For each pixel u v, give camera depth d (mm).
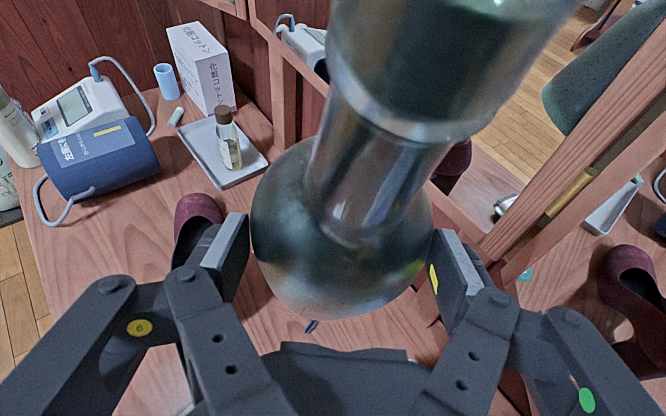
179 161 642
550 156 224
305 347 87
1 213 1394
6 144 556
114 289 95
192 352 75
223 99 699
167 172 624
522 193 252
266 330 479
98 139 525
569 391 102
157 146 658
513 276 274
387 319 503
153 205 581
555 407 97
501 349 82
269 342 470
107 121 609
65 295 483
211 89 667
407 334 493
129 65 1558
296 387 76
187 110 724
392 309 513
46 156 498
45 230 537
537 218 251
